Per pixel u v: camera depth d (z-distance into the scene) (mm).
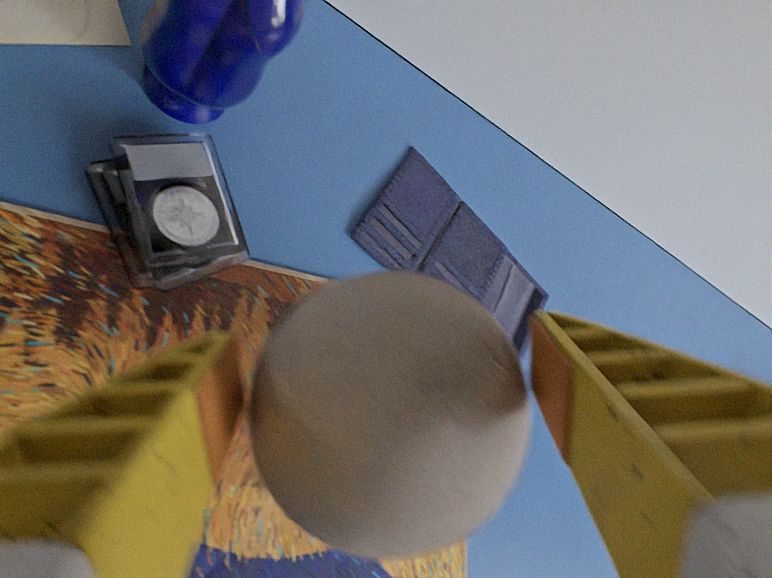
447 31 487
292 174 427
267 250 401
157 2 306
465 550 430
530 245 560
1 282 305
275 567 350
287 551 356
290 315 137
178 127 386
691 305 705
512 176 570
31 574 62
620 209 649
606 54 471
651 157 565
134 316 339
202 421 108
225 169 398
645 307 647
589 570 501
